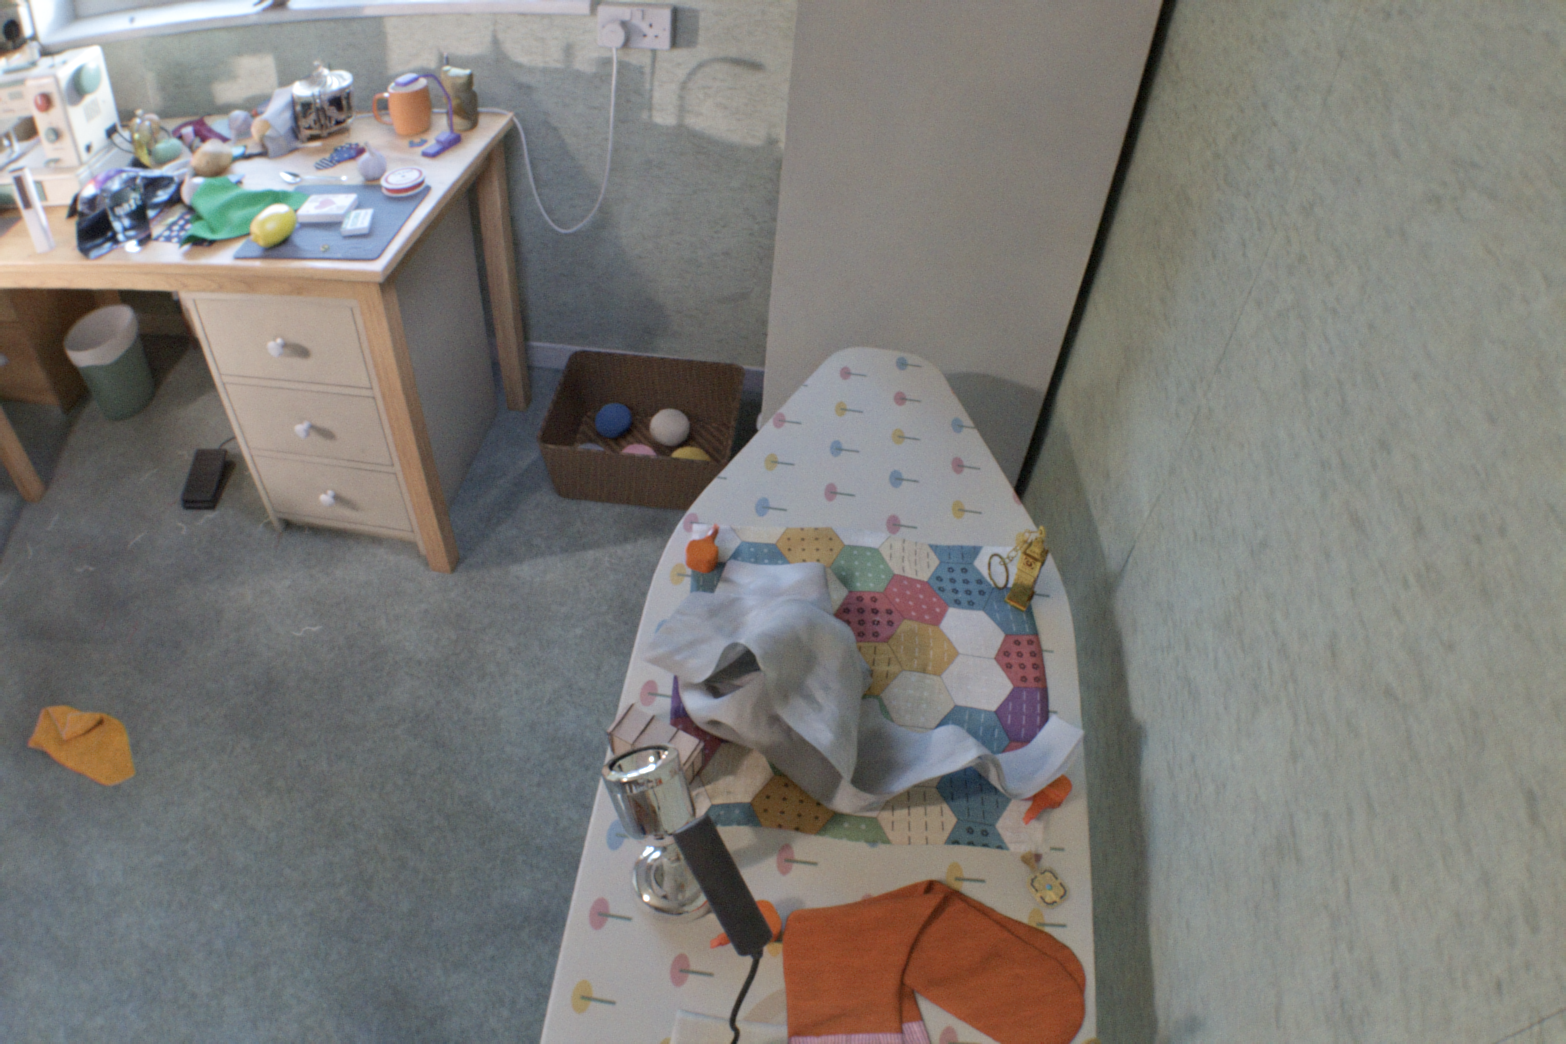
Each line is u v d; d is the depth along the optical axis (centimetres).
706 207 196.5
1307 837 46.8
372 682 166.4
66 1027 111.4
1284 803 50.2
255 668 164.6
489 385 210.3
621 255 207.1
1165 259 83.7
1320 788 46.5
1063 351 121.3
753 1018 55.1
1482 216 36.2
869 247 107.1
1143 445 85.5
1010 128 94.2
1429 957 33.6
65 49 161.3
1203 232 74.2
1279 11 58.7
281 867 139.5
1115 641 86.4
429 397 176.9
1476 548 36.0
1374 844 40.2
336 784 151.5
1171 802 67.0
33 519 181.1
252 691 161.2
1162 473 79.6
